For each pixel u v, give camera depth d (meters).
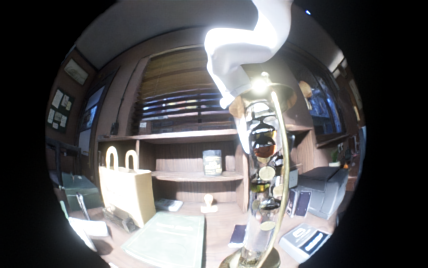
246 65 0.637
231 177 0.315
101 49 0.561
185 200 0.426
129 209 0.185
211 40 0.106
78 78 0.480
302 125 0.467
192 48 0.712
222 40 0.098
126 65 0.755
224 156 0.460
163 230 0.168
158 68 0.714
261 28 0.092
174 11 0.515
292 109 0.496
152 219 0.211
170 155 0.479
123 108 0.594
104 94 0.668
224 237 0.166
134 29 0.596
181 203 0.385
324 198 0.081
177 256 0.083
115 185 0.201
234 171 0.413
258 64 0.615
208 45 0.119
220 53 0.118
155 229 0.165
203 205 0.387
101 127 0.589
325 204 0.066
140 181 0.237
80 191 0.100
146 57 0.727
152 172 0.412
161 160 0.477
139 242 0.093
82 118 0.722
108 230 0.082
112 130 0.523
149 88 0.683
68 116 0.464
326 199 0.071
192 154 0.473
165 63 0.716
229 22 0.748
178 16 0.620
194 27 0.833
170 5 0.387
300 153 0.390
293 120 0.480
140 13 0.346
